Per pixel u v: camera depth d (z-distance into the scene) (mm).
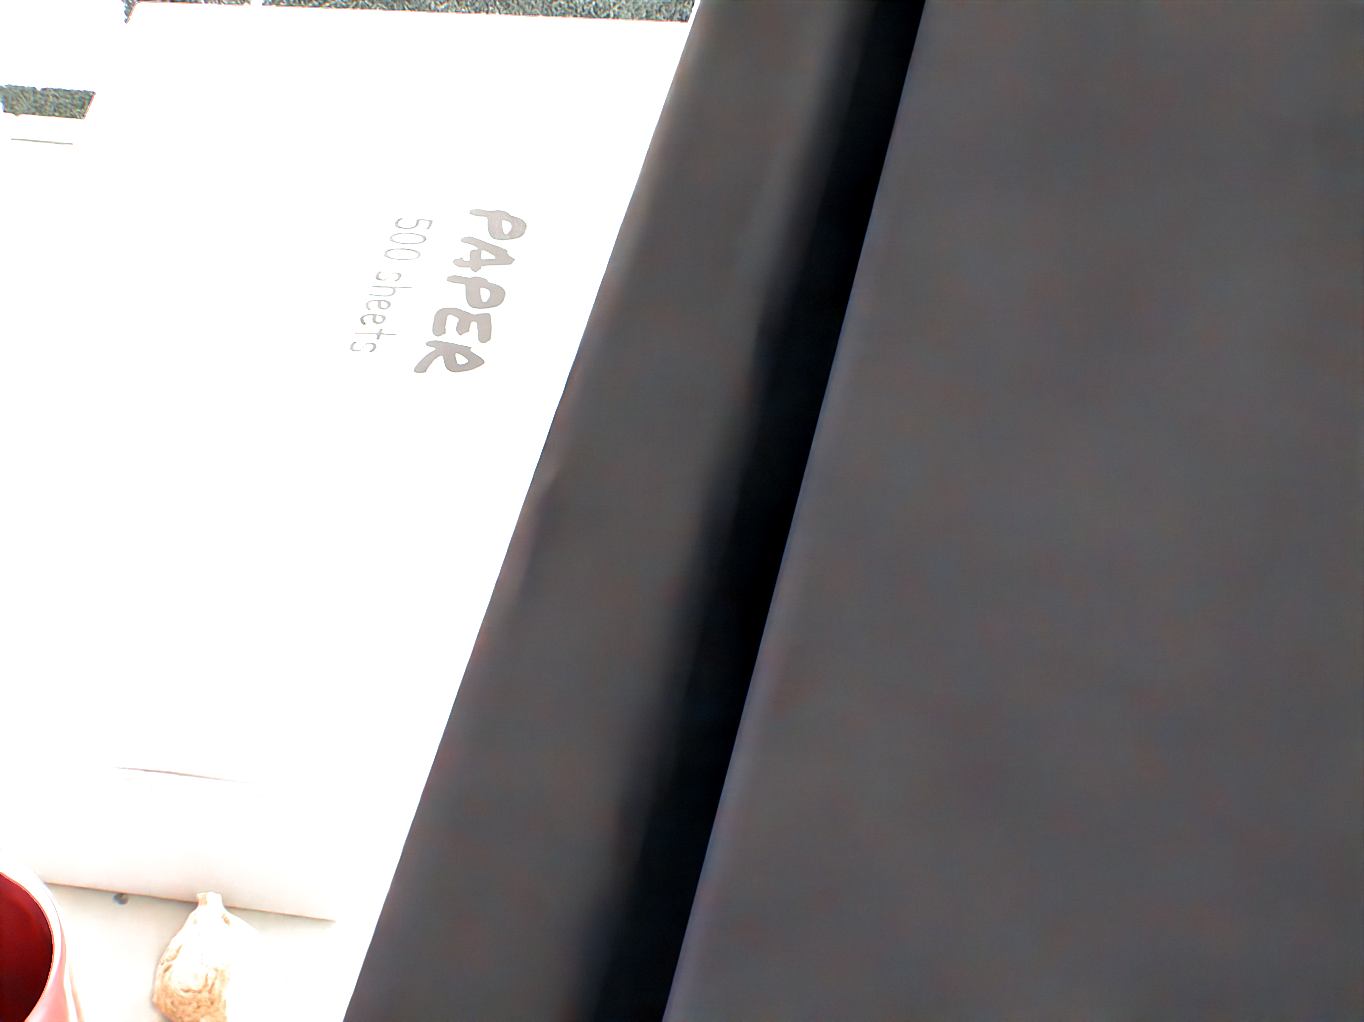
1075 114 107
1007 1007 79
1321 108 107
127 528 872
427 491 880
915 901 82
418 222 969
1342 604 90
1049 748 86
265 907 906
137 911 909
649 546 94
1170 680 88
